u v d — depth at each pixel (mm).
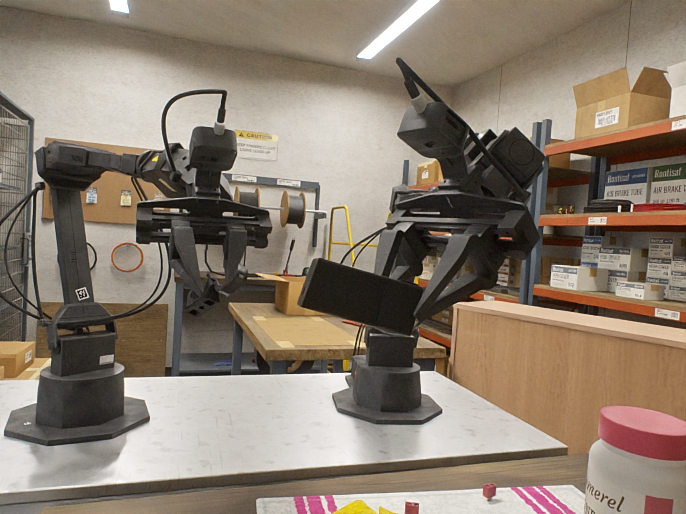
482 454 793
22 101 3679
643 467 388
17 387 962
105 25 3823
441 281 399
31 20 3666
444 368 3903
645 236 2802
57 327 784
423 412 941
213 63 4093
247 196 3922
